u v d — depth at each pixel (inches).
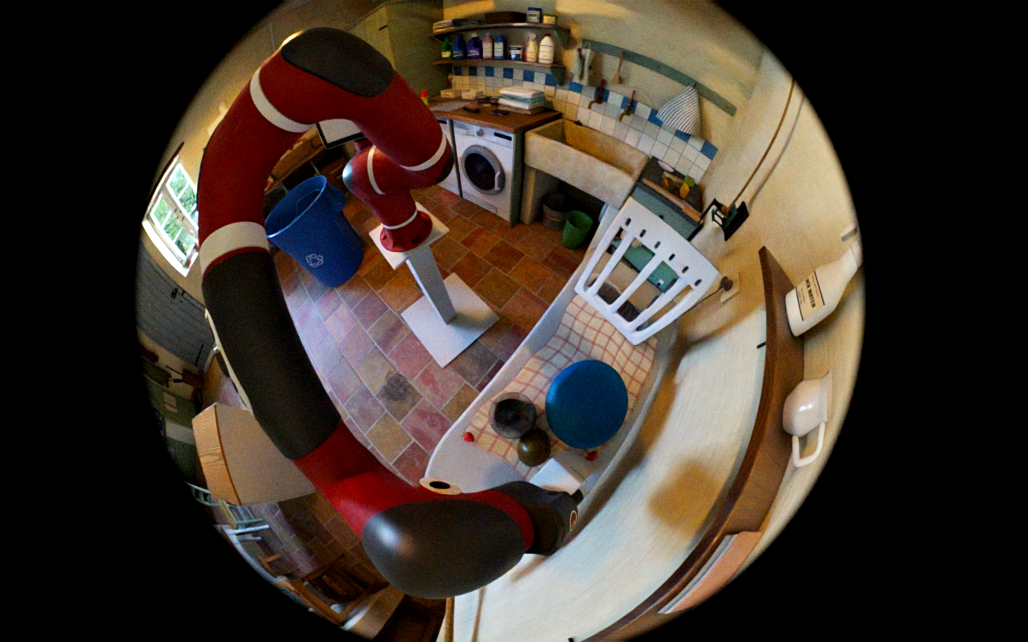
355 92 4.28
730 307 15.89
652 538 6.56
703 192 39.34
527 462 14.32
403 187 17.92
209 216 2.55
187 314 27.90
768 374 4.46
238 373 3.42
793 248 6.99
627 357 20.97
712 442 9.14
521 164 55.62
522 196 66.59
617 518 11.42
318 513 29.43
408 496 4.68
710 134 27.91
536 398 19.38
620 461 18.68
